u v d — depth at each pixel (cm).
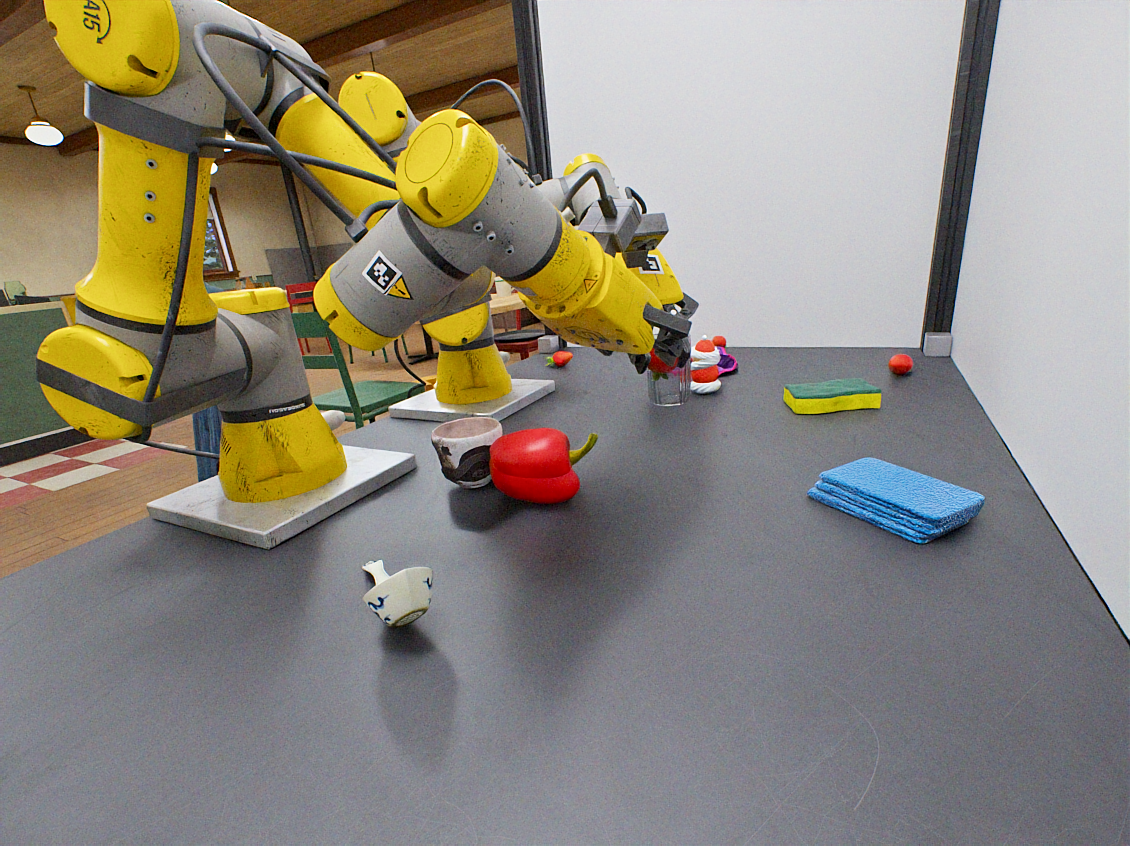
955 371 84.9
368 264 34.6
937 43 86.8
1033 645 31.1
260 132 31.2
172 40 33.0
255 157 880.4
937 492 44.2
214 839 24.6
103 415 41.3
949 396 73.8
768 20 95.6
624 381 97.4
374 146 42.0
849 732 26.9
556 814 24.3
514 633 36.0
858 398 71.5
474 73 569.2
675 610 36.8
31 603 44.8
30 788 28.0
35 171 664.0
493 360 86.7
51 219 680.6
